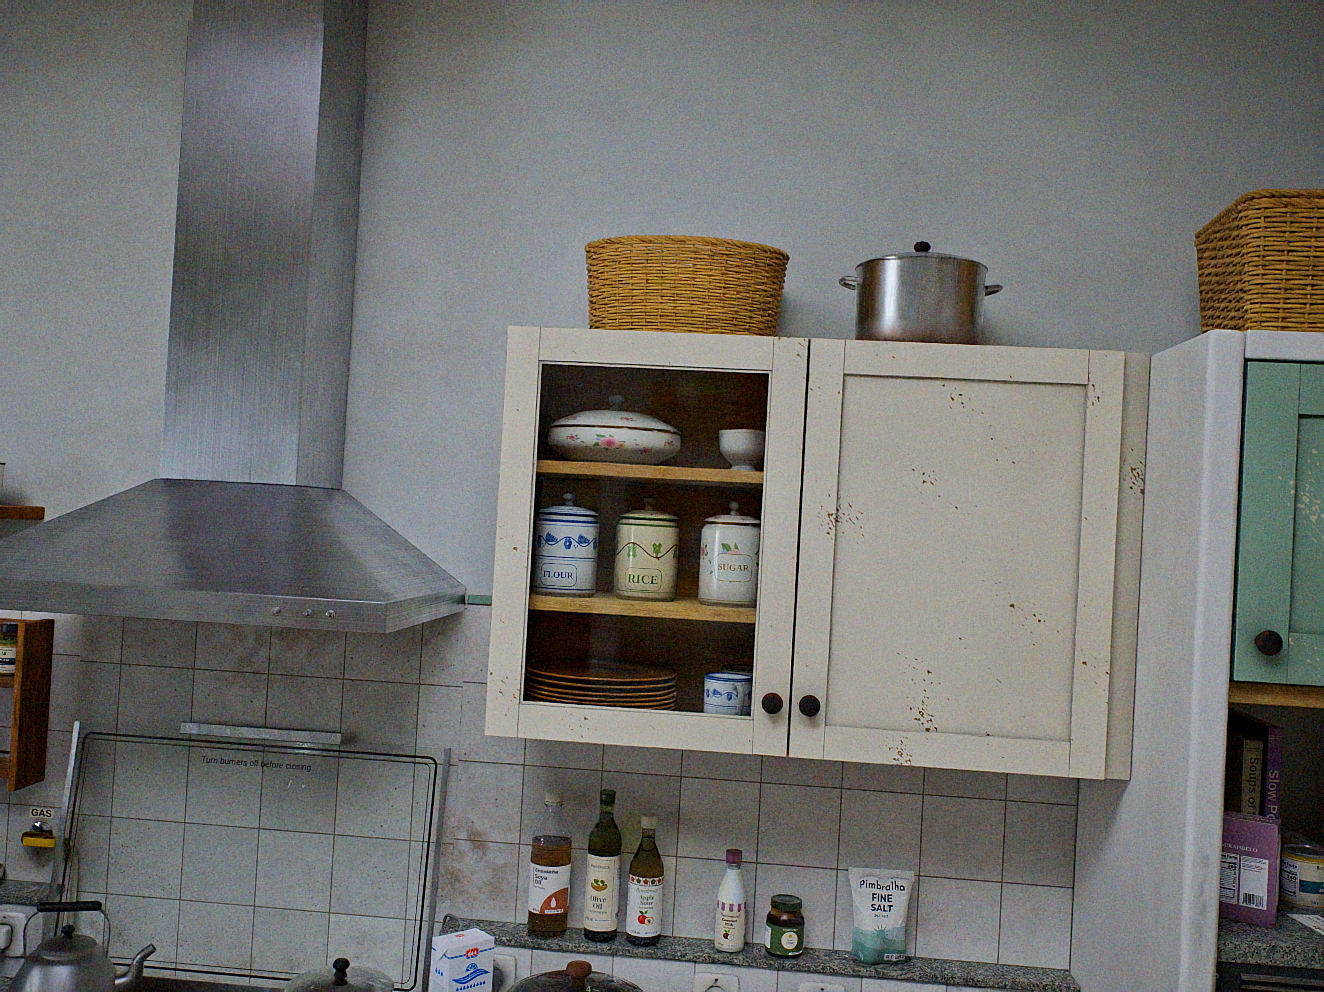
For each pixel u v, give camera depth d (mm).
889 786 2240
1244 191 2218
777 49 2298
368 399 2350
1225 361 1673
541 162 2332
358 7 2304
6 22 2433
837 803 2247
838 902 2243
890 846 2237
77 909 2139
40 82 2423
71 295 2407
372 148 2362
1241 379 1672
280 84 2128
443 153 2349
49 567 1899
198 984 2244
